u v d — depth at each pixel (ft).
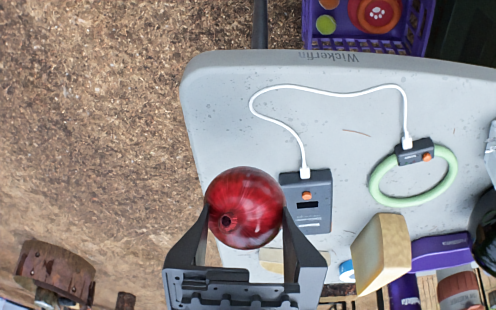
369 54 1.116
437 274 2.264
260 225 0.946
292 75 1.089
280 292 0.704
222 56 1.122
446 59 2.863
